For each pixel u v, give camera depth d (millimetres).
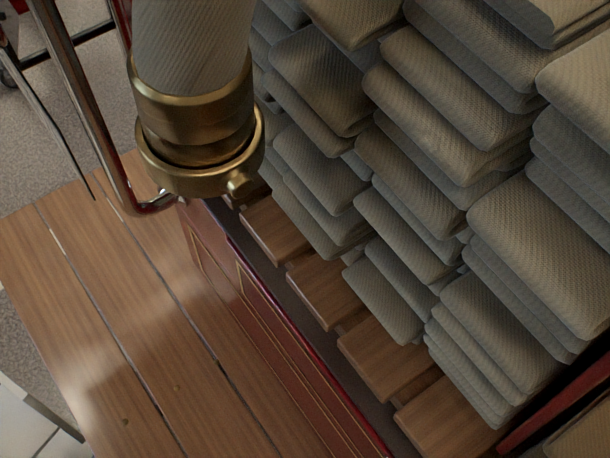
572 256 401
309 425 1117
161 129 437
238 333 1207
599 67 320
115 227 1316
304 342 789
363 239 717
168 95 411
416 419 677
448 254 538
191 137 437
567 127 363
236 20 381
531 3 325
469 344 549
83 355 1186
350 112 516
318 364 778
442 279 602
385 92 438
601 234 390
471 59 392
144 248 1293
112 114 2209
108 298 1241
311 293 746
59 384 1159
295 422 1128
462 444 665
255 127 525
